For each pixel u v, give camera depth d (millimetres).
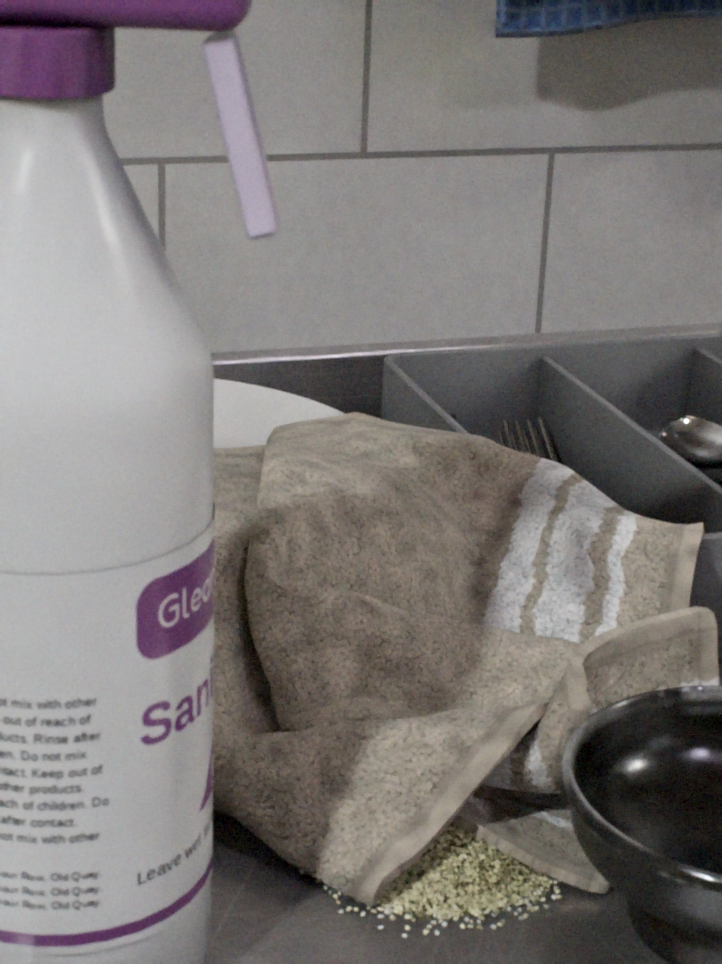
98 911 475
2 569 436
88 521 433
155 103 860
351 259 921
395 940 538
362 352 926
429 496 704
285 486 642
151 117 862
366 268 926
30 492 427
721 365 916
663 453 793
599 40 919
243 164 431
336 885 554
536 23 856
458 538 697
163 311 439
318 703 610
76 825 463
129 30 843
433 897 553
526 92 917
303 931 540
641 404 945
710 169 967
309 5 866
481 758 555
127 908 479
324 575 631
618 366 932
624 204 959
